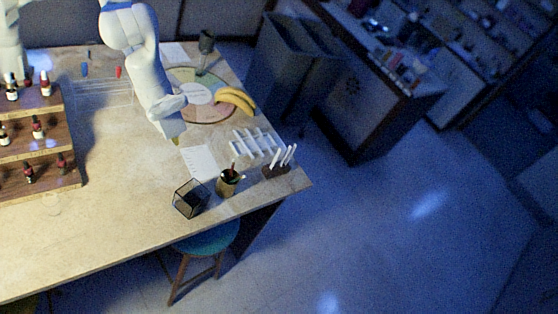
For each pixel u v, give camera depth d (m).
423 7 4.227
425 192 3.036
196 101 1.275
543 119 5.854
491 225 3.134
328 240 2.220
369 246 2.329
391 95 2.346
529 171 3.601
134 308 1.486
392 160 3.162
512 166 4.287
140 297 1.530
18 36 0.882
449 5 3.948
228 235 1.243
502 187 3.757
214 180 1.063
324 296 1.931
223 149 1.168
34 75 1.037
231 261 1.848
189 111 1.224
